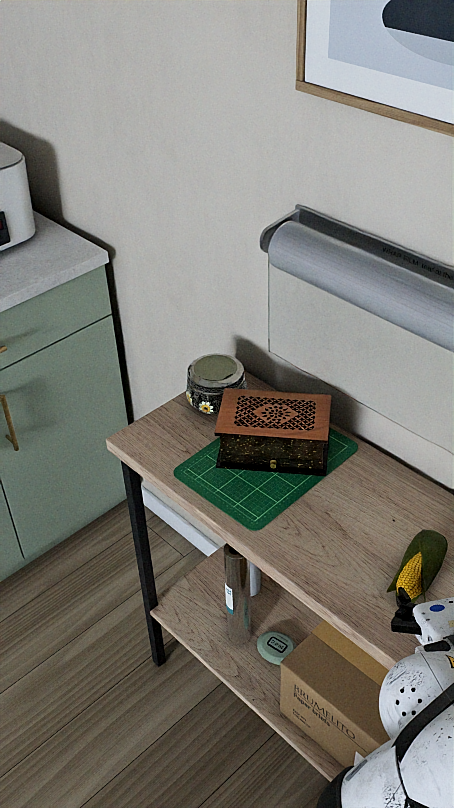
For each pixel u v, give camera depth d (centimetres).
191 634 185.2
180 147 156.5
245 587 170.4
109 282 202.2
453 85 106.4
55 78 177.1
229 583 169.6
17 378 190.5
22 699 200.0
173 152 158.8
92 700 199.2
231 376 157.4
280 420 146.9
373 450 153.2
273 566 132.6
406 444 148.7
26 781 184.2
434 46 105.8
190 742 190.1
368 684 154.3
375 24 110.7
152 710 196.7
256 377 174.2
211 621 187.7
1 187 180.5
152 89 154.5
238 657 180.2
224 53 136.1
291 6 121.4
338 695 152.7
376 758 65.7
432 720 65.1
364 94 117.4
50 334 191.6
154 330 196.9
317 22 117.6
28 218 189.8
